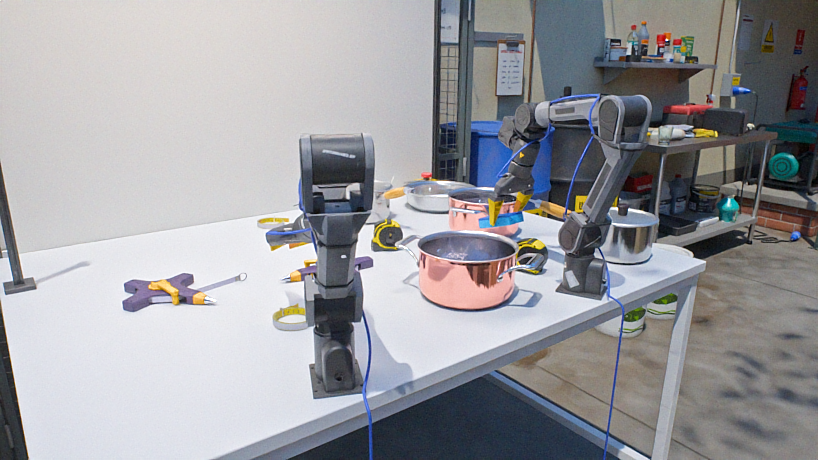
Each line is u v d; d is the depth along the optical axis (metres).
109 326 1.081
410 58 2.088
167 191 1.676
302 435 0.805
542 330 1.098
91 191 1.552
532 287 1.293
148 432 0.773
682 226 4.133
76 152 1.507
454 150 2.588
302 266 1.411
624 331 2.926
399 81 2.082
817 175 5.146
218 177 1.760
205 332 1.063
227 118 1.733
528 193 1.468
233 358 0.971
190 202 1.726
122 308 1.160
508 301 1.216
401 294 1.248
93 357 0.966
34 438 0.754
